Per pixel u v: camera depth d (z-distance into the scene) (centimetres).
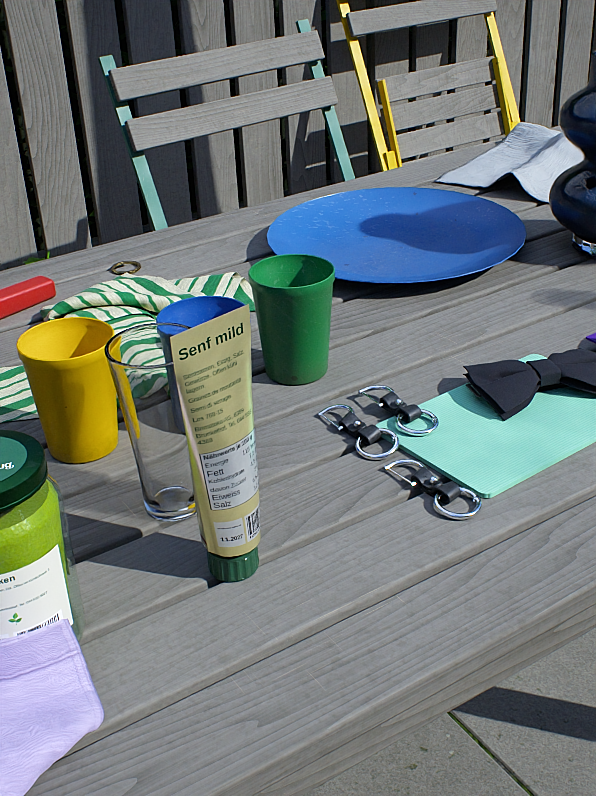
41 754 54.7
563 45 270.4
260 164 236.8
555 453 78.9
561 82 275.0
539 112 275.0
